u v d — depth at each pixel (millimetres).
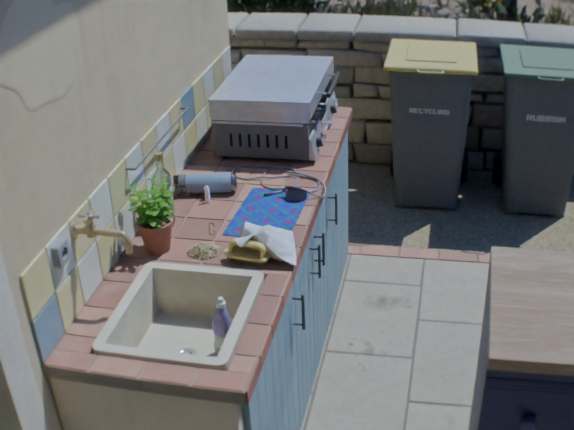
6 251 2001
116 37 2600
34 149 2118
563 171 4498
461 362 3519
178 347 2551
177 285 2665
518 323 2256
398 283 4120
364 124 5318
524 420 2196
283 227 2881
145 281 2593
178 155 3286
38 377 2199
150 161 2975
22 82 2016
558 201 4606
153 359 2222
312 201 3063
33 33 2046
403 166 4697
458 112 4447
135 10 2738
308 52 5149
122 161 2714
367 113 5266
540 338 2186
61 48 2216
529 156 4495
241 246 2634
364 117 5284
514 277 2474
